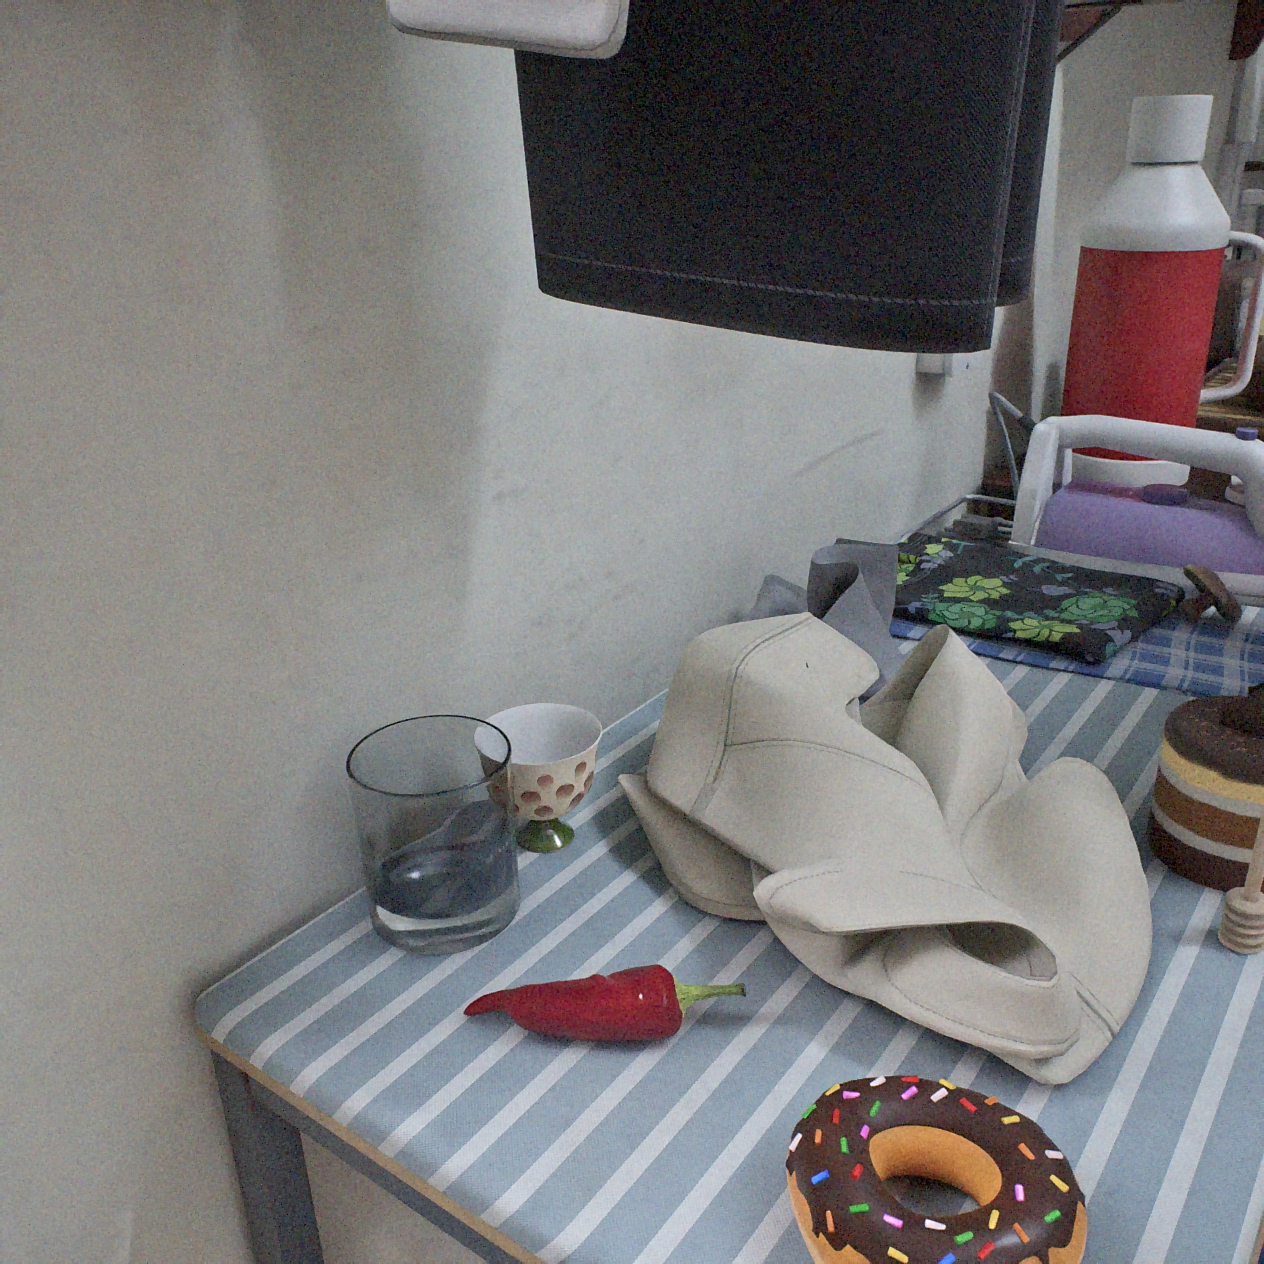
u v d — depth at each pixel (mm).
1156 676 825
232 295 507
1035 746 744
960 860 574
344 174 540
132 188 461
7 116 418
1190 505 1027
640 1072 497
